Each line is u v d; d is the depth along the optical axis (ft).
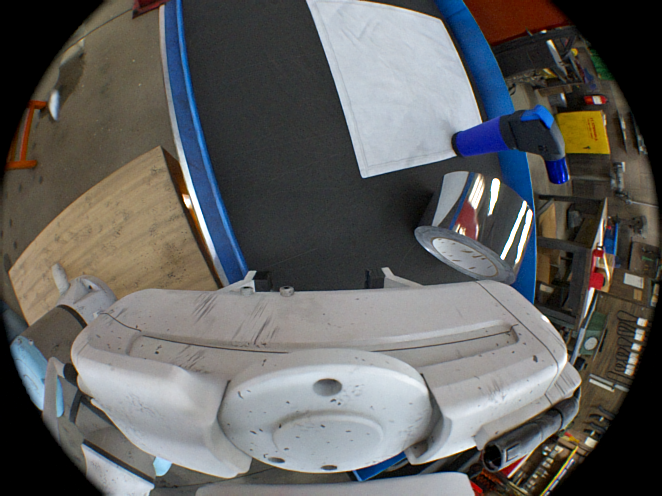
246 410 0.172
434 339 0.259
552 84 4.970
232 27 0.564
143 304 0.300
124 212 0.864
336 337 0.262
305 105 0.709
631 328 2.197
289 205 0.742
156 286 0.967
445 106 0.906
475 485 6.261
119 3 1.473
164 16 0.470
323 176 0.766
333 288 0.834
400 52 0.792
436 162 0.921
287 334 0.266
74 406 0.332
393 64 0.790
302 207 0.757
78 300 0.657
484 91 0.961
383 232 0.872
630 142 3.497
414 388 0.173
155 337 0.248
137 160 0.852
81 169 2.218
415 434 0.199
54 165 1.930
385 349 0.251
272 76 0.655
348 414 0.173
